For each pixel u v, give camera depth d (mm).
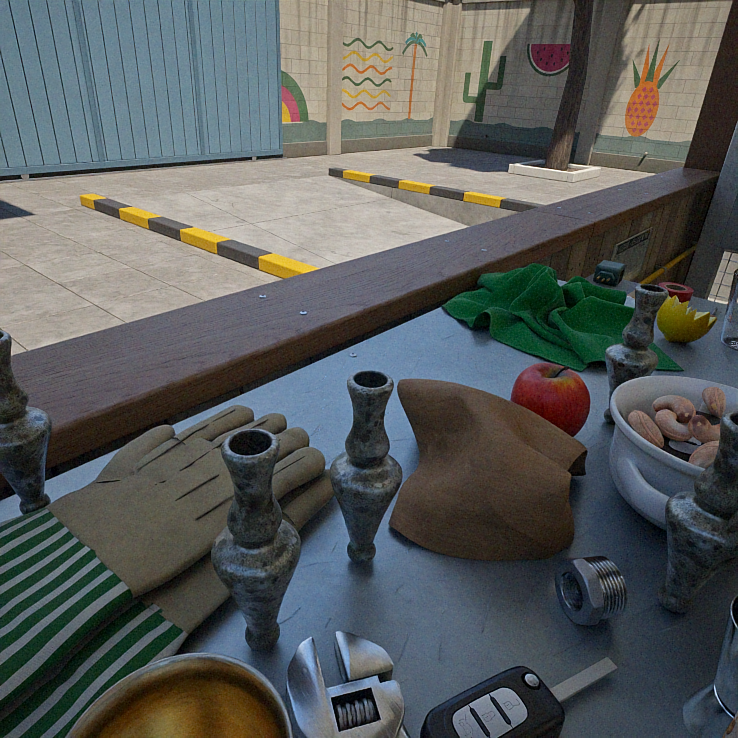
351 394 286
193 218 5659
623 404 405
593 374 592
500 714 251
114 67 6846
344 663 272
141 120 7308
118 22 6713
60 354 535
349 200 6995
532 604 325
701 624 318
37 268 3784
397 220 6536
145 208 5725
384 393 282
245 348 564
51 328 2938
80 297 3348
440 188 6817
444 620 312
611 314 703
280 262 3816
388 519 382
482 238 1015
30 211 5223
